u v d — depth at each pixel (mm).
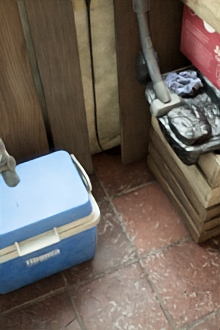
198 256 1674
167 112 1343
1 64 1355
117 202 1818
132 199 1825
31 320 1549
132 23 1423
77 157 1787
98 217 1419
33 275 1567
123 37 1448
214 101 1366
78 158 1793
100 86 1650
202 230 1611
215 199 1462
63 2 1279
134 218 1773
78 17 1373
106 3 1375
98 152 1971
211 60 1334
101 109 1754
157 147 1719
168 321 1538
